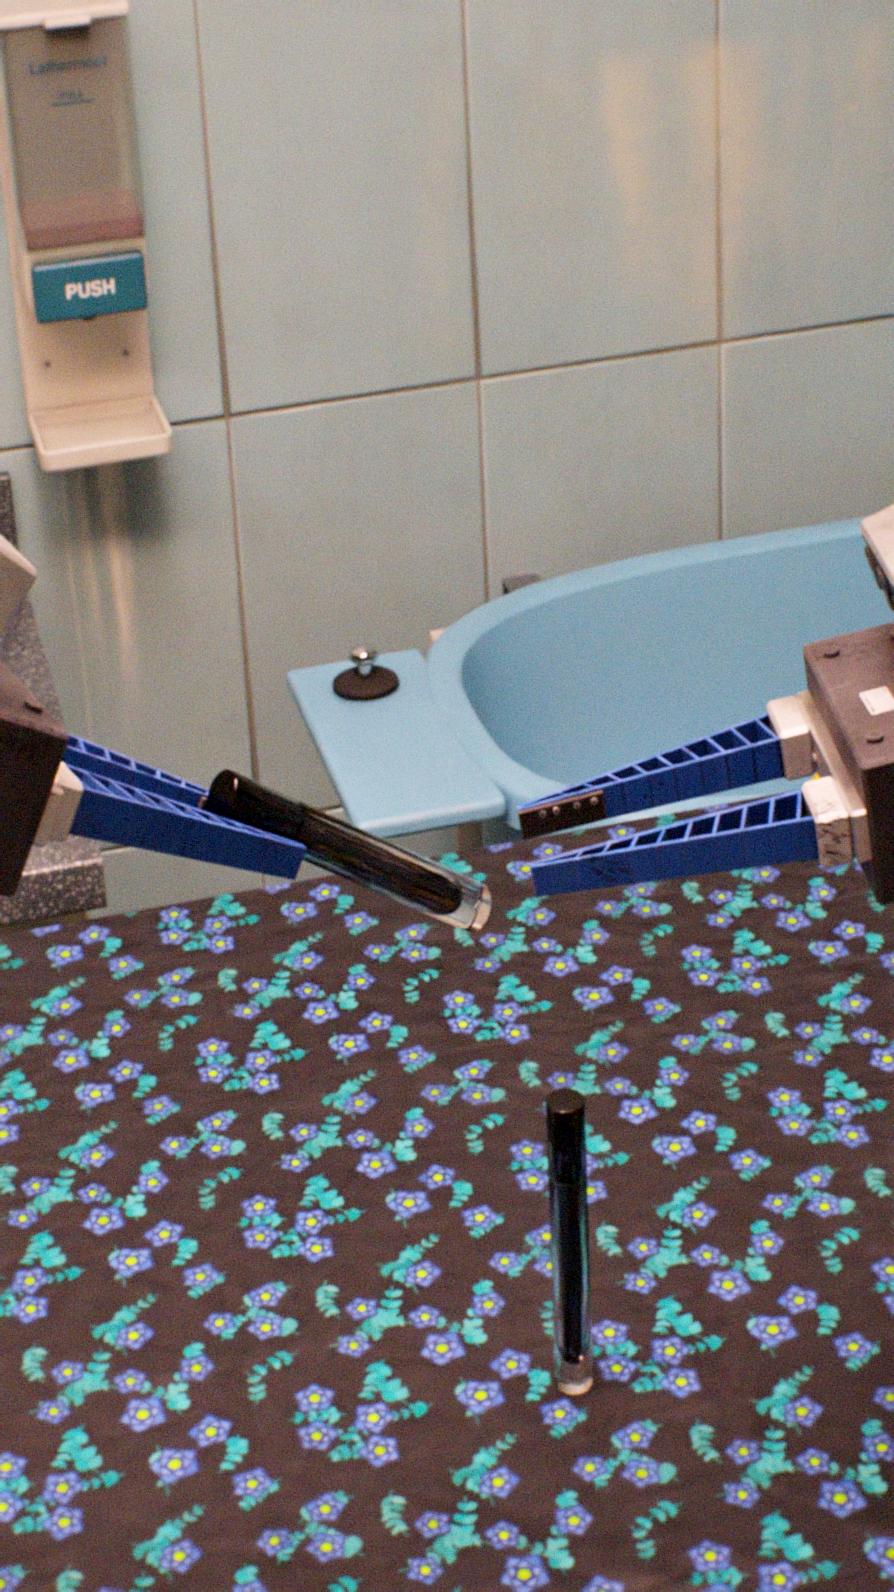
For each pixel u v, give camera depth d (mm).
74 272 1895
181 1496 1090
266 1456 1108
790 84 2075
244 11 1946
